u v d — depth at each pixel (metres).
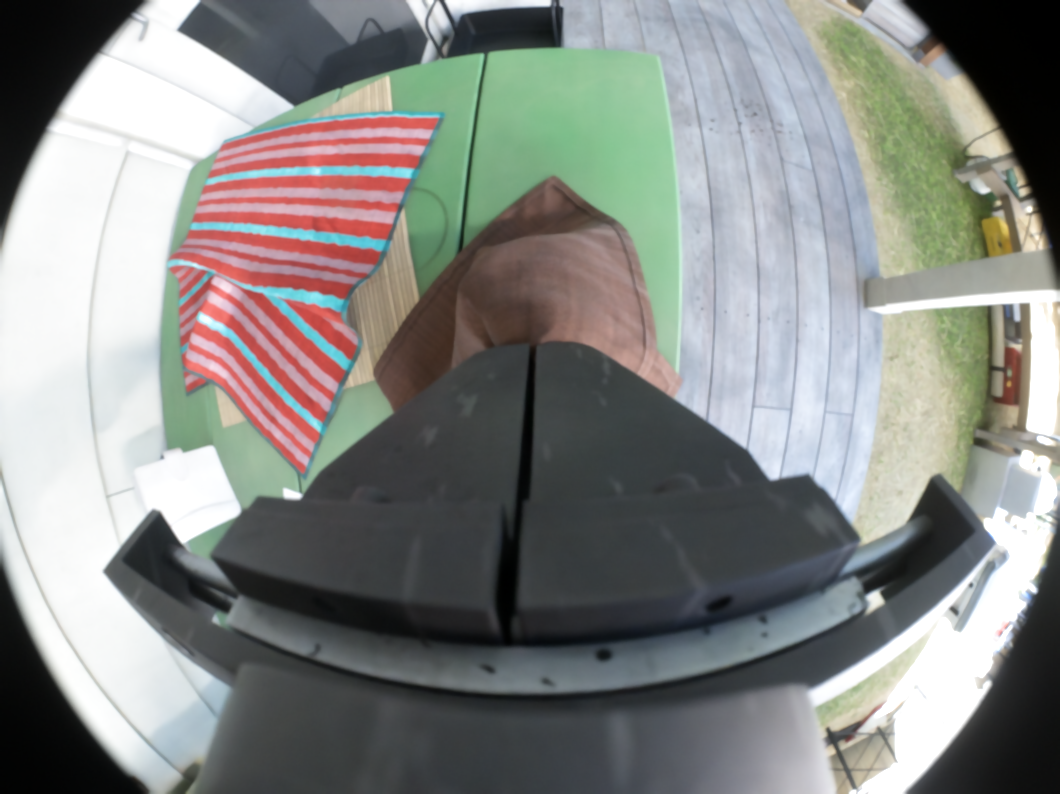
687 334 0.893
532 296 0.110
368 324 0.225
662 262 0.197
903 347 0.762
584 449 0.055
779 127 0.741
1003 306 0.466
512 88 0.194
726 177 0.812
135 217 0.206
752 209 0.817
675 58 0.760
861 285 0.769
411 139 0.206
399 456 0.057
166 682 0.193
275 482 0.260
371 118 0.206
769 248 0.820
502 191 0.205
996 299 0.224
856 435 0.829
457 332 0.149
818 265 0.795
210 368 0.243
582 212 0.195
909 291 0.553
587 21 0.778
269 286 0.210
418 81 0.201
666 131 0.183
